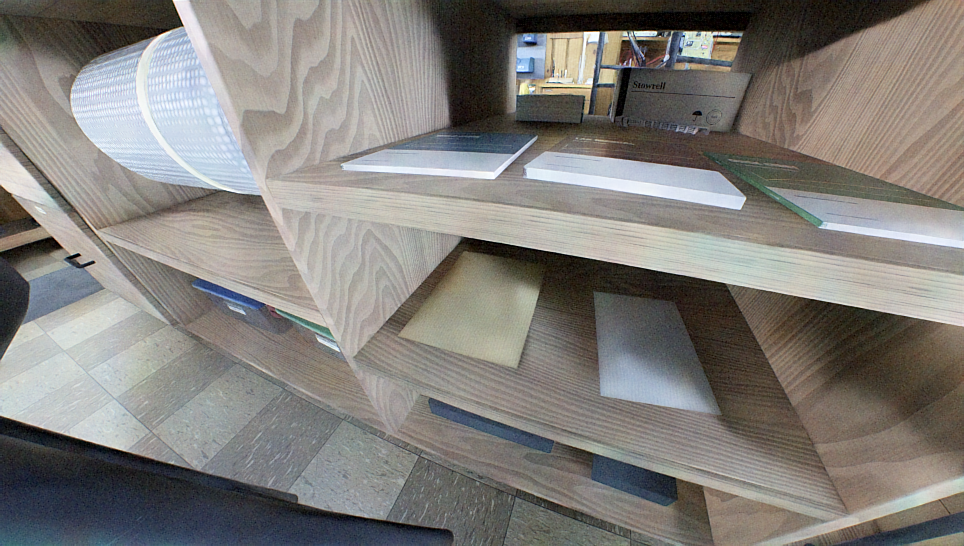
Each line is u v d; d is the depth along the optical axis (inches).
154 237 19.70
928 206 6.25
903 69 8.83
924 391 6.93
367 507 19.29
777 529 10.55
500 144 11.68
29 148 17.11
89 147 19.87
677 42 29.78
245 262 16.43
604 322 15.70
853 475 8.28
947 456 6.11
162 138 13.27
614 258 5.93
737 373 13.06
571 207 6.06
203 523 4.74
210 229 20.76
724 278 5.29
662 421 11.25
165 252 17.62
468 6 17.99
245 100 7.51
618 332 14.82
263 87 7.88
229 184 15.77
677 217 5.67
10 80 15.76
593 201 6.40
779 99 16.17
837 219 5.35
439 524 18.57
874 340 8.63
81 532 3.28
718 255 5.10
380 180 7.98
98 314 36.24
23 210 55.04
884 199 6.64
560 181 7.64
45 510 3.00
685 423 11.11
